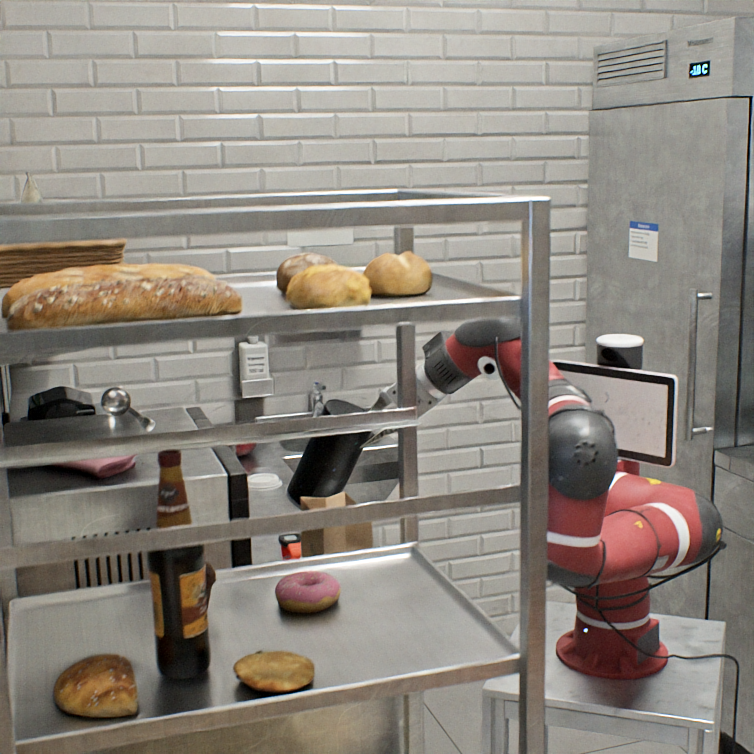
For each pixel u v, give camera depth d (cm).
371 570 158.3
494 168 323.6
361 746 177.4
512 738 307.5
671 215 286.2
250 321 108.3
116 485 159.9
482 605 352.0
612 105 312.3
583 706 182.1
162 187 294.1
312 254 140.4
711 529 169.1
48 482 162.1
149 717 117.3
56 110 281.7
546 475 119.7
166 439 149.5
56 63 279.4
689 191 277.3
